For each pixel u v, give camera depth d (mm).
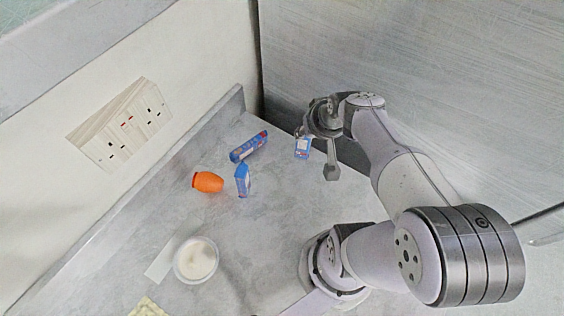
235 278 587
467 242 168
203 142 694
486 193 587
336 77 584
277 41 603
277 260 606
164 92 532
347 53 525
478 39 387
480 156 528
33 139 372
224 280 584
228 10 571
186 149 646
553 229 562
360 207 668
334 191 687
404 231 195
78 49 115
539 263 1472
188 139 637
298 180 700
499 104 436
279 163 723
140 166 575
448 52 422
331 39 522
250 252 613
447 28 399
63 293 532
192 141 651
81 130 413
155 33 452
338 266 389
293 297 571
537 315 1353
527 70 382
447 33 404
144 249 613
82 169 460
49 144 394
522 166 493
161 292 572
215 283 581
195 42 537
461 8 372
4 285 442
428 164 234
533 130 436
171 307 559
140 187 577
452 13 382
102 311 553
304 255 567
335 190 688
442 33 407
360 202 674
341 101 377
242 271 594
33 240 447
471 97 453
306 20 523
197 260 572
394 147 257
